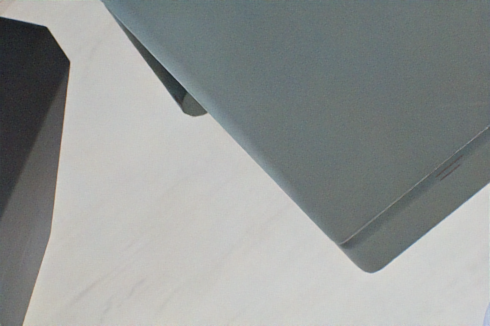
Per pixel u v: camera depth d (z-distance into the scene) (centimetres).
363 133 21.8
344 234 24.7
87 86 96.6
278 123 19.8
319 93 19.8
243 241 82.3
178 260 84.0
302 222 80.8
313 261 78.9
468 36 21.3
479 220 74.8
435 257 75.0
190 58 17.0
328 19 18.3
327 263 78.3
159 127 90.9
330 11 18.2
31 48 6.0
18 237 5.7
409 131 22.8
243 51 17.6
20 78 5.7
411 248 76.0
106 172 91.2
